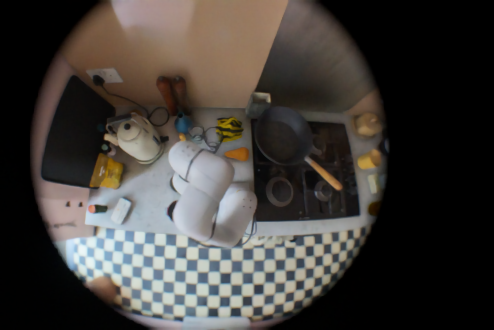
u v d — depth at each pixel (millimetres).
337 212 700
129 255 1438
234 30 470
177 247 1469
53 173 524
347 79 617
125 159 799
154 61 595
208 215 303
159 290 1347
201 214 295
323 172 636
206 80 693
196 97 811
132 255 1439
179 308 1298
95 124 742
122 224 706
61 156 563
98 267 1390
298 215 710
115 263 1411
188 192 312
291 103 830
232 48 535
